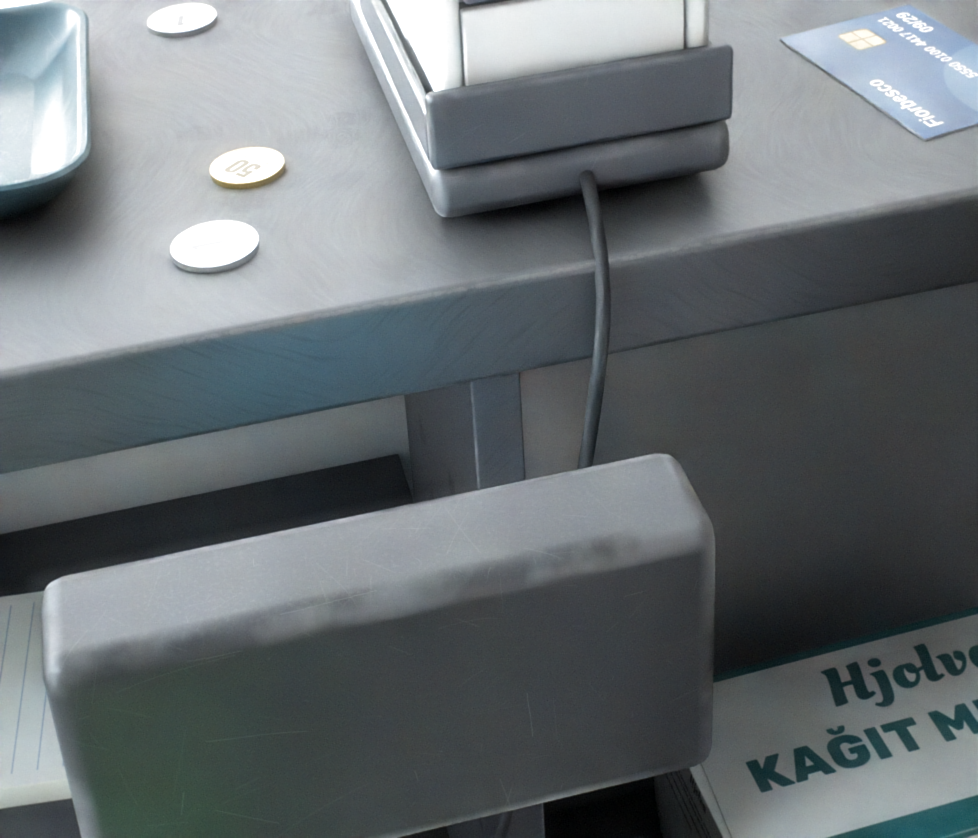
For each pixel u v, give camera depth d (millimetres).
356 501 734
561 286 493
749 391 789
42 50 619
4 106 592
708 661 415
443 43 487
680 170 516
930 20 608
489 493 409
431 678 396
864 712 760
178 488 743
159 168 556
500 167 503
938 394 816
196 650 377
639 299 501
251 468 747
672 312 506
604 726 416
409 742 404
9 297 497
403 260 499
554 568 390
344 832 413
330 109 583
